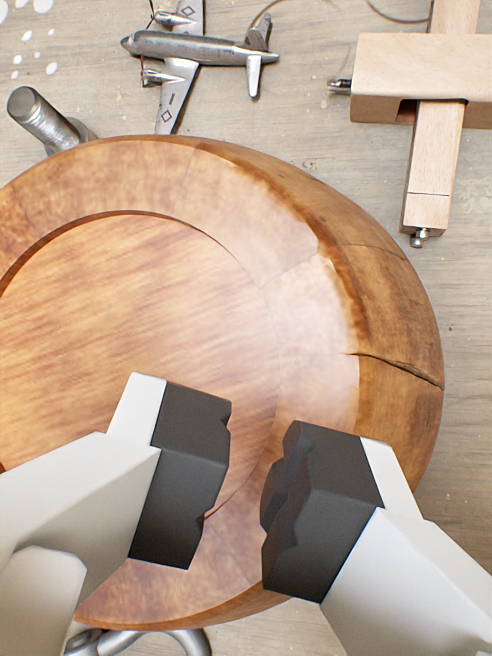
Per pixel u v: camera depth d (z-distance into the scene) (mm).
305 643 280
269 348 153
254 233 152
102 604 152
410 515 60
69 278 168
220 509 147
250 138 309
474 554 266
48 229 166
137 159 161
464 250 279
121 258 165
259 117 308
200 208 156
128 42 312
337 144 298
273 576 65
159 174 159
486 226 278
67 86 337
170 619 148
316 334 146
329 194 186
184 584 148
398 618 56
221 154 157
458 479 271
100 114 330
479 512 268
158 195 159
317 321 146
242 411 153
